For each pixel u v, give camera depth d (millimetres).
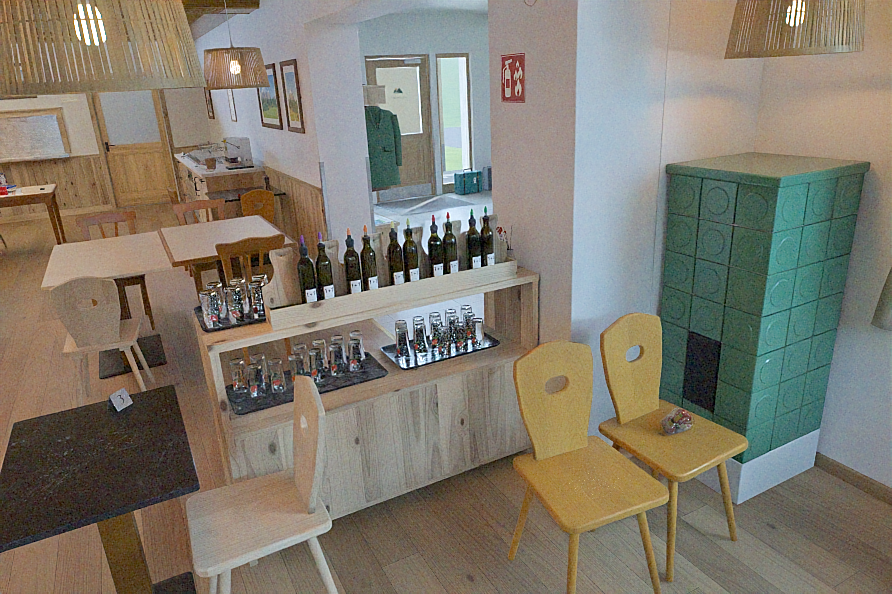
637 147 2472
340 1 4116
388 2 3896
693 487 2729
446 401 2639
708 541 2414
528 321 2772
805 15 1935
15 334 4948
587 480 2082
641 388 2439
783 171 2234
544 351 2155
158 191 10575
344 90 5193
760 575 2240
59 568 2448
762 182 2191
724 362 2512
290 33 5267
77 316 3337
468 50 9595
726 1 2483
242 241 3808
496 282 2595
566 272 2522
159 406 2105
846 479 2708
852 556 2304
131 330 3630
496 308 3003
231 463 2249
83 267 3897
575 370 2212
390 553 2437
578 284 2523
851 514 2517
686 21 2414
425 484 2709
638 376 2424
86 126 9740
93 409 2108
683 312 2649
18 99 9244
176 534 2604
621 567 2309
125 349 3497
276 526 1939
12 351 4612
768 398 2487
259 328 2227
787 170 2251
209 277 6206
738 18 2104
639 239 2617
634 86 2380
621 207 2519
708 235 2457
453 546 2456
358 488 2547
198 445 3254
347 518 2646
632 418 2429
